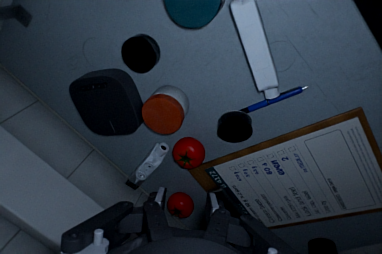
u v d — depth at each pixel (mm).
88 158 503
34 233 356
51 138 466
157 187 548
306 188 431
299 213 471
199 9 271
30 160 384
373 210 421
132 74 399
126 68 395
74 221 388
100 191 487
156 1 325
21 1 375
